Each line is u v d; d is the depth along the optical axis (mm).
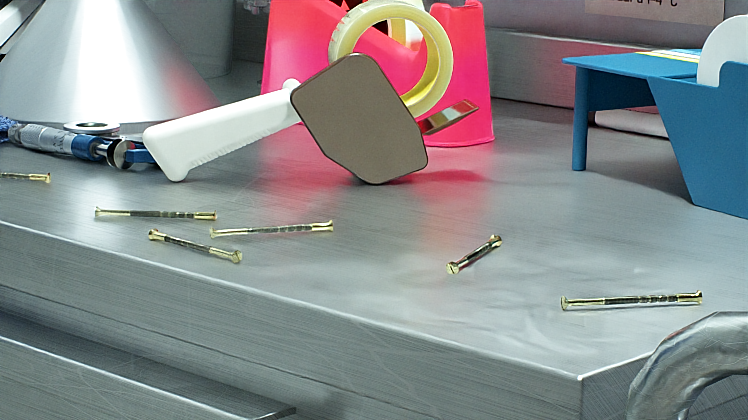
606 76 1297
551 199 1197
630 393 739
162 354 1036
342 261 1022
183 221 1114
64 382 1046
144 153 1264
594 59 1284
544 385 834
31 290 1092
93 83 1415
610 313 926
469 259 1019
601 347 866
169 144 1219
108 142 1298
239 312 969
